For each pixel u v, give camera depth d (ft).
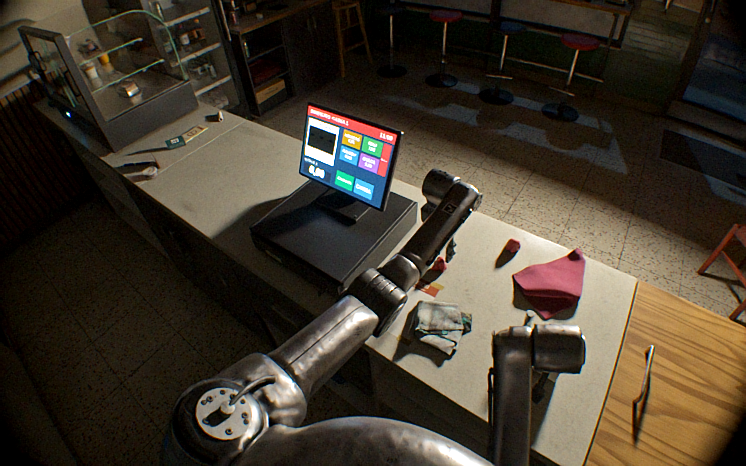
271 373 1.477
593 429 2.630
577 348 1.708
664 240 7.817
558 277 3.591
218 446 1.120
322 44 13.115
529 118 11.741
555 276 3.601
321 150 3.890
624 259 7.535
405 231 4.138
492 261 3.866
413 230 4.248
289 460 0.999
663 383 2.807
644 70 11.094
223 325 7.003
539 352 1.772
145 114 5.986
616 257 7.597
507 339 1.871
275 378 1.450
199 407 1.188
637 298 3.416
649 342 3.083
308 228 3.907
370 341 3.305
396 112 12.443
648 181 9.274
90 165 8.028
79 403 5.912
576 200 8.911
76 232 9.120
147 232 8.405
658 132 10.920
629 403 2.733
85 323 7.122
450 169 10.052
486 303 3.512
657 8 9.803
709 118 10.671
